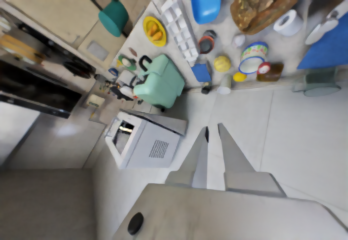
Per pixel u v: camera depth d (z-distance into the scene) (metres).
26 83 1.076
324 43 0.274
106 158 1.541
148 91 0.564
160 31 0.466
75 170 1.609
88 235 0.891
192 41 0.437
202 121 0.671
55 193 1.135
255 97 0.519
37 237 0.763
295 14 0.246
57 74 1.367
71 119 1.535
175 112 0.901
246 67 0.424
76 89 1.527
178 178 0.058
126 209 0.795
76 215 1.005
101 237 0.852
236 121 0.530
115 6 1.085
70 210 1.028
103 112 1.837
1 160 1.022
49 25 0.959
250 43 0.386
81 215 1.023
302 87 0.417
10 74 1.011
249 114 0.504
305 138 0.356
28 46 0.972
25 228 0.784
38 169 1.356
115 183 1.066
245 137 0.474
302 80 0.413
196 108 0.755
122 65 0.956
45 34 0.955
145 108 1.365
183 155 0.658
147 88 0.561
